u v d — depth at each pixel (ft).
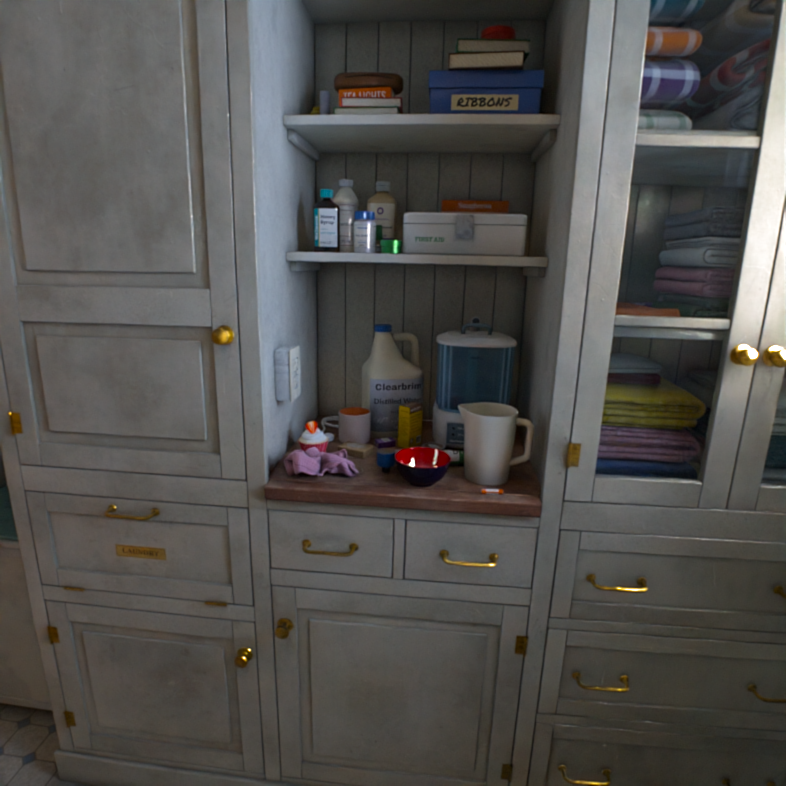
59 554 3.771
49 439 3.538
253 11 2.880
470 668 3.622
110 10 2.808
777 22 2.514
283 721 3.909
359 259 3.676
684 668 3.470
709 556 3.230
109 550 3.713
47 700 4.851
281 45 3.383
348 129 3.593
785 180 2.669
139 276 3.185
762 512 3.129
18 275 3.266
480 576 3.427
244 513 3.493
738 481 3.091
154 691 3.980
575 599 3.423
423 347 4.702
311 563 3.535
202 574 3.678
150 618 3.799
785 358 2.796
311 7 3.861
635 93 2.646
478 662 3.603
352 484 3.429
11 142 3.045
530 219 4.342
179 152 2.962
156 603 3.759
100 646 3.926
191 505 3.523
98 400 3.406
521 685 3.609
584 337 2.979
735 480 3.092
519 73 3.439
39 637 3.963
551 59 3.703
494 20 4.002
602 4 2.561
